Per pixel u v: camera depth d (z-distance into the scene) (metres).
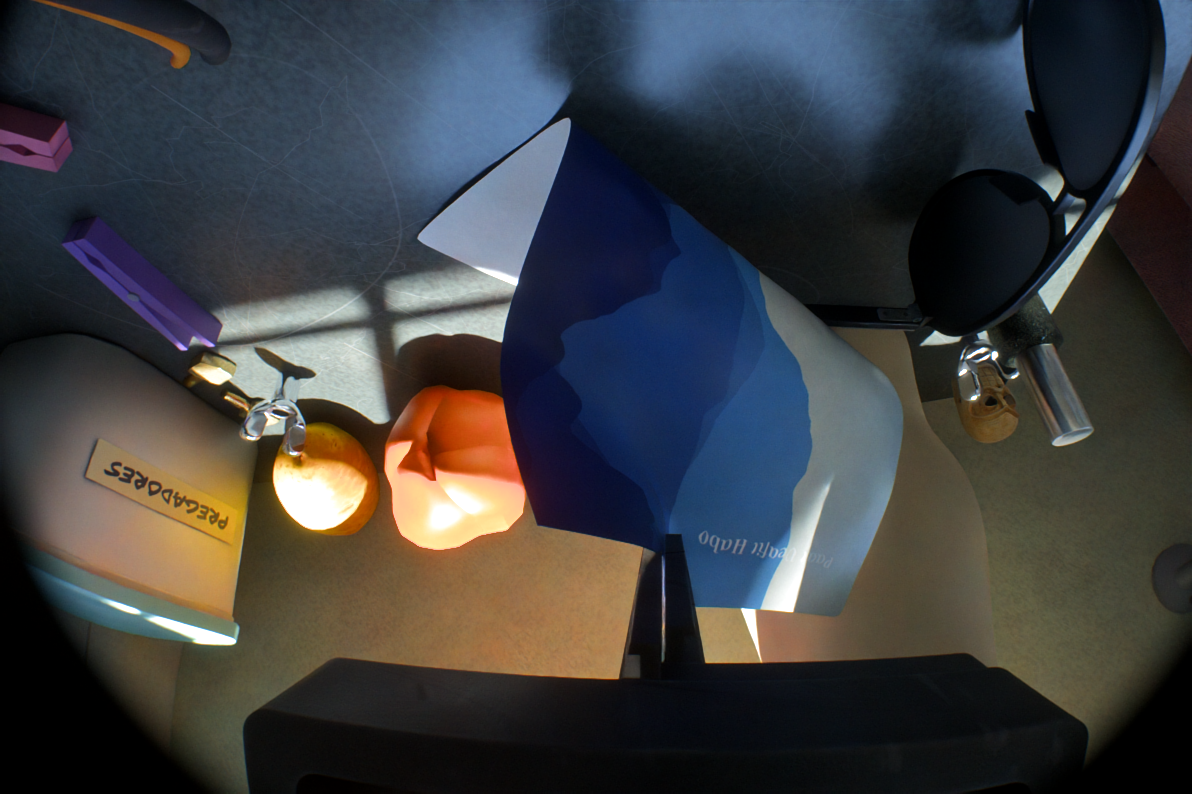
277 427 0.336
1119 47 0.125
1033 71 0.163
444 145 0.186
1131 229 0.418
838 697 0.069
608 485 0.147
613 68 0.169
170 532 0.259
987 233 0.193
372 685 0.070
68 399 0.230
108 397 0.246
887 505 0.208
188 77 0.159
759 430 0.180
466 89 0.171
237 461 0.320
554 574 0.376
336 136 0.181
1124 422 0.362
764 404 0.180
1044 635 0.300
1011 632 0.305
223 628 0.272
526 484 0.125
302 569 0.403
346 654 0.362
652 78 0.172
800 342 0.185
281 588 0.396
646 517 0.149
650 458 0.175
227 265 0.223
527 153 0.189
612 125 0.184
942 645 0.186
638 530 0.140
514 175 0.194
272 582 0.400
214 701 0.349
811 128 0.190
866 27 0.163
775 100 0.181
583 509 0.131
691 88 0.176
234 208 0.200
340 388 0.302
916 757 0.056
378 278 0.235
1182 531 0.312
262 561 0.411
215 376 0.276
